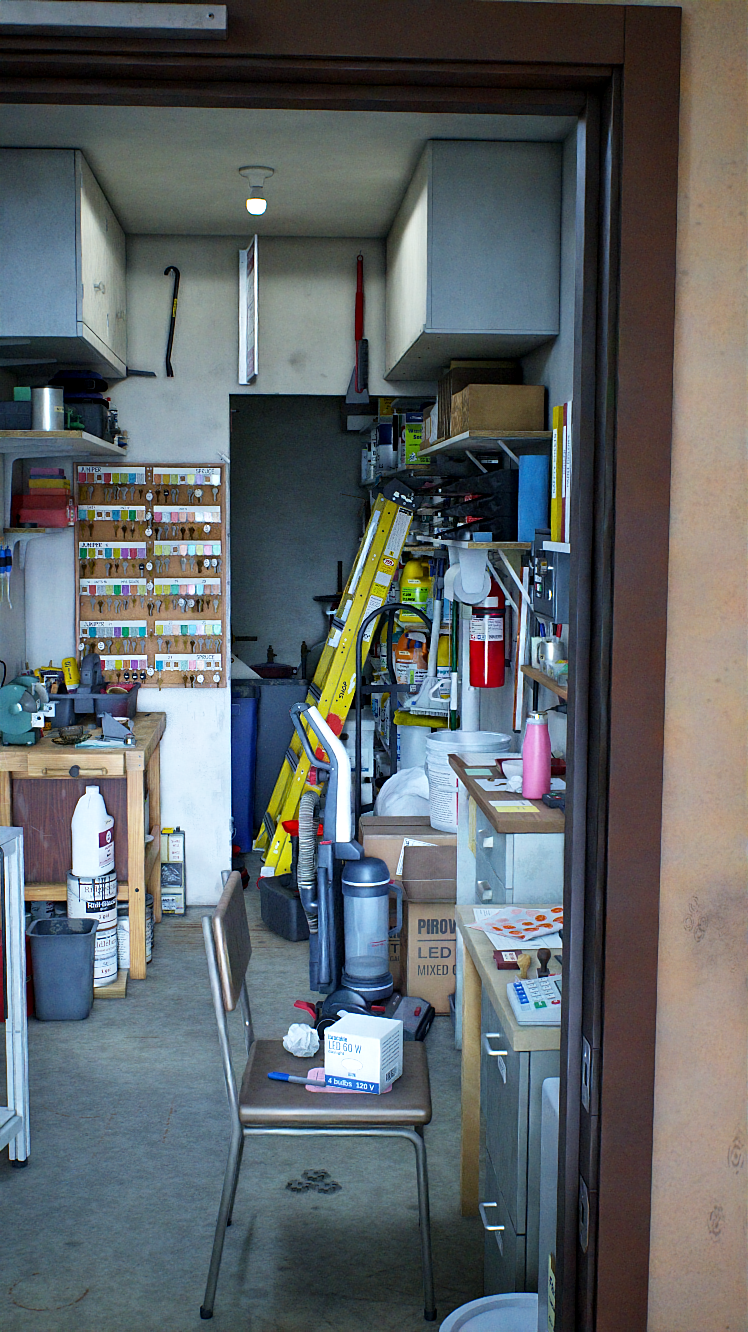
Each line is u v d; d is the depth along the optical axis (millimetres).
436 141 4412
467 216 4440
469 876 4556
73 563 6069
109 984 5111
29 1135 3782
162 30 1342
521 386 4646
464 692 6226
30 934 4811
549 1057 2637
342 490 9618
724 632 1470
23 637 6031
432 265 4449
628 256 1413
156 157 4656
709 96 1415
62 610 6086
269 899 5911
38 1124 4028
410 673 6748
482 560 4957
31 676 5396
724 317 1438
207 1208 3546
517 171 4436
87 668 5701
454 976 4907
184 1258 3306
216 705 6169
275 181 4988
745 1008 1512
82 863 5038
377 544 6397
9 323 4581
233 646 9677
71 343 4784
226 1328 3021
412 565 6529
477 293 4466
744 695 1478
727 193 1425
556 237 4464
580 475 1492
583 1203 1540
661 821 1474
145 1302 3119
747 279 1435
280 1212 3528
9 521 5620
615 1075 1498
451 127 4277
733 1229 1537
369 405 9500
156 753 5947
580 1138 1563
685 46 1408
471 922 3321
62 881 5320
